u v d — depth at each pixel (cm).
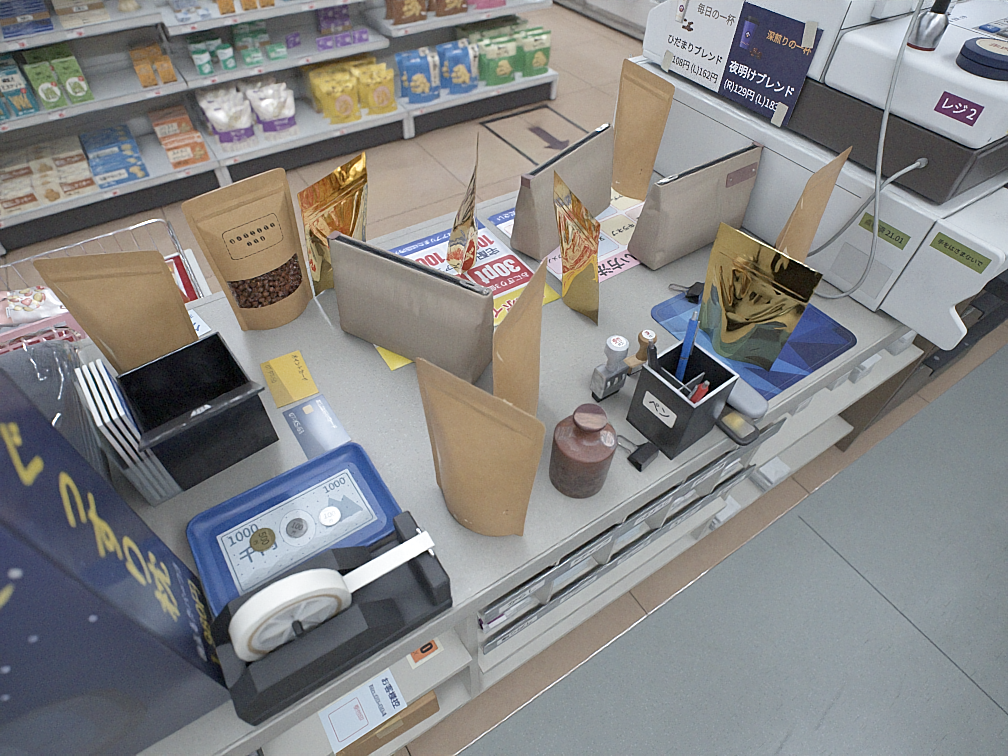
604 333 81.0
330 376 75.0
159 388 64.7
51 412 60.5
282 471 65.4
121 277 60.2
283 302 78.8
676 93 98.9
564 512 62.5
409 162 269.6
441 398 50.7
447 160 271.3
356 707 83.0
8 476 27.9
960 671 125.5
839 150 81.7
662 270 90.6
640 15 368.7
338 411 71.2
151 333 64.5
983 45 65.2
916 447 165.9
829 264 87.5
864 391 124.6
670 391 61.6
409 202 247.0
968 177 71.6
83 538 33.5
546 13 416.7
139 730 44.5
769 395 73.7
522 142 284.2
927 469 160.9
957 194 74.3
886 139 75.8
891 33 74.2
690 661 126.8
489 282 87.8
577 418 57.2
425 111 277.3
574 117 303.6
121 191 226.7
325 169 264.6
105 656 35.8
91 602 31.9
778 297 66.9
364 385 74.1
